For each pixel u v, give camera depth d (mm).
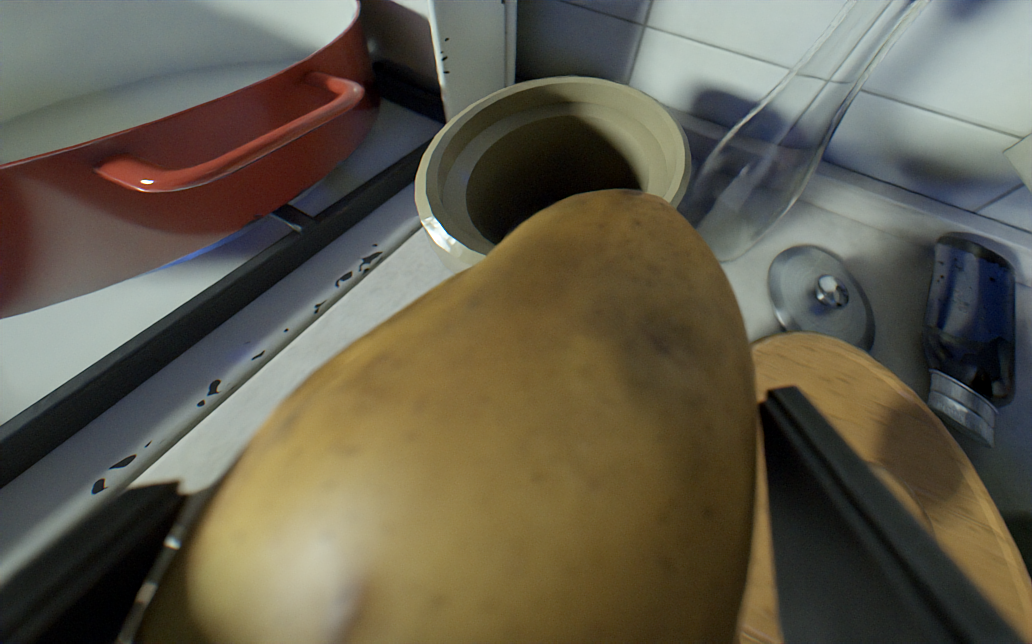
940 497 109
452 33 194
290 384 160
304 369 165
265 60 308
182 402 157
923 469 114
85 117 234
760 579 92
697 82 299
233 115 159
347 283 206
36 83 230
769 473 56
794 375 130
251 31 290
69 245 140
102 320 175
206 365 168
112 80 258
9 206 121
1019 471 172
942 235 262
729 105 300
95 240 144
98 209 138
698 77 296
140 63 265
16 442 129
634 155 204
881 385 132
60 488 134
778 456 54
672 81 309
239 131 164
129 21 250
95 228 142
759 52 262
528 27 338
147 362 156
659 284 61
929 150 255
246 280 181
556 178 242
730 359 56
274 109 175
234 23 282
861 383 131
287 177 197
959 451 119
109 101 247
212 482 135
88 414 145
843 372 133
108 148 130
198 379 163
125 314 179
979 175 251
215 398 160
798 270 238
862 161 281
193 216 166
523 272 58
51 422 135
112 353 149
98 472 138
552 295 54
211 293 171
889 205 265
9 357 160
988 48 207
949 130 242
